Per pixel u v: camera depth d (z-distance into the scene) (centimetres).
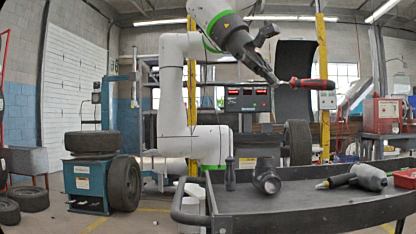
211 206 62.4
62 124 615.4
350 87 601.6
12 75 439.9
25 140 484.6
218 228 53.0
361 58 884.1
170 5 909.5
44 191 327.8
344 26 888.3
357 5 852.2
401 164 106.1
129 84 953.3
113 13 898.5
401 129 323.4
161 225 298.7
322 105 357.6
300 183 98.6
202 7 82.6
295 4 901.7
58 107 599.5
